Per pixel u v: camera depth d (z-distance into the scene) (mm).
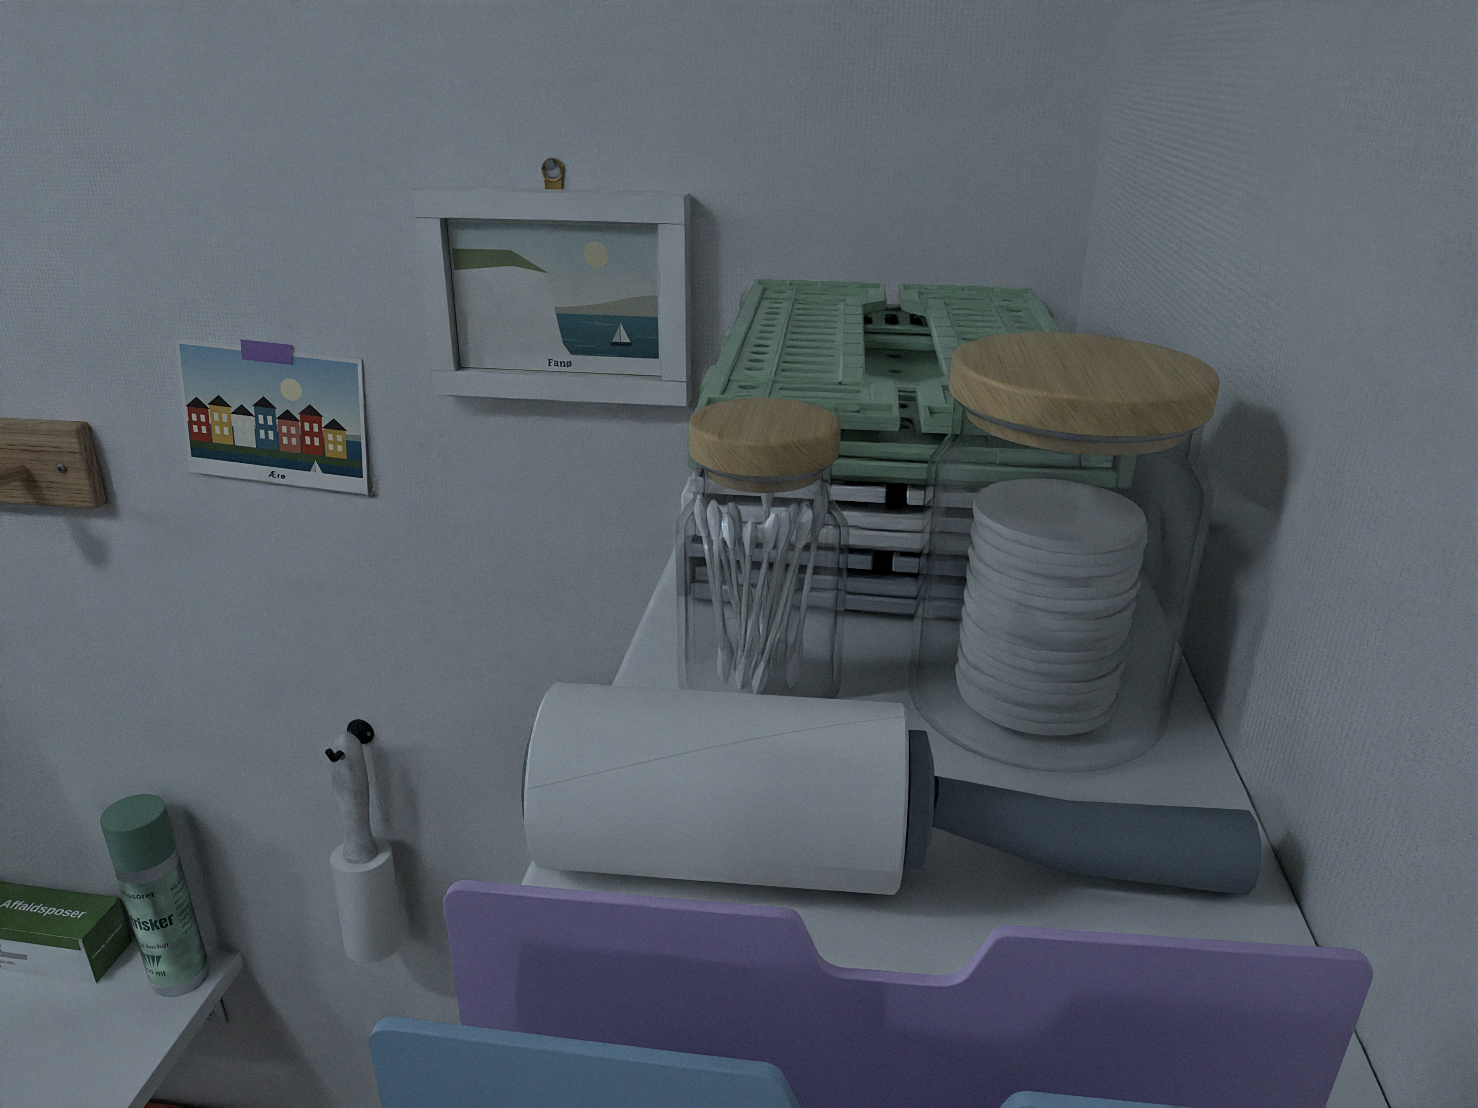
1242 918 296
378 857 945
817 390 454
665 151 705
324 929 1044
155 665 937
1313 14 331
